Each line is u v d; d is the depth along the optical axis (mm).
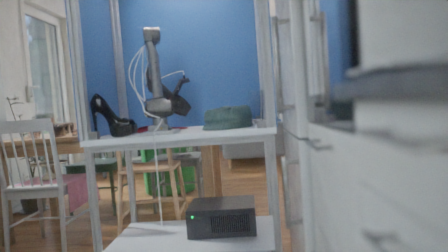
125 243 1961
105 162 3435
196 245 1856
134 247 1893
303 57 1321
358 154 743
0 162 2464
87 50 1890
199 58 2266
